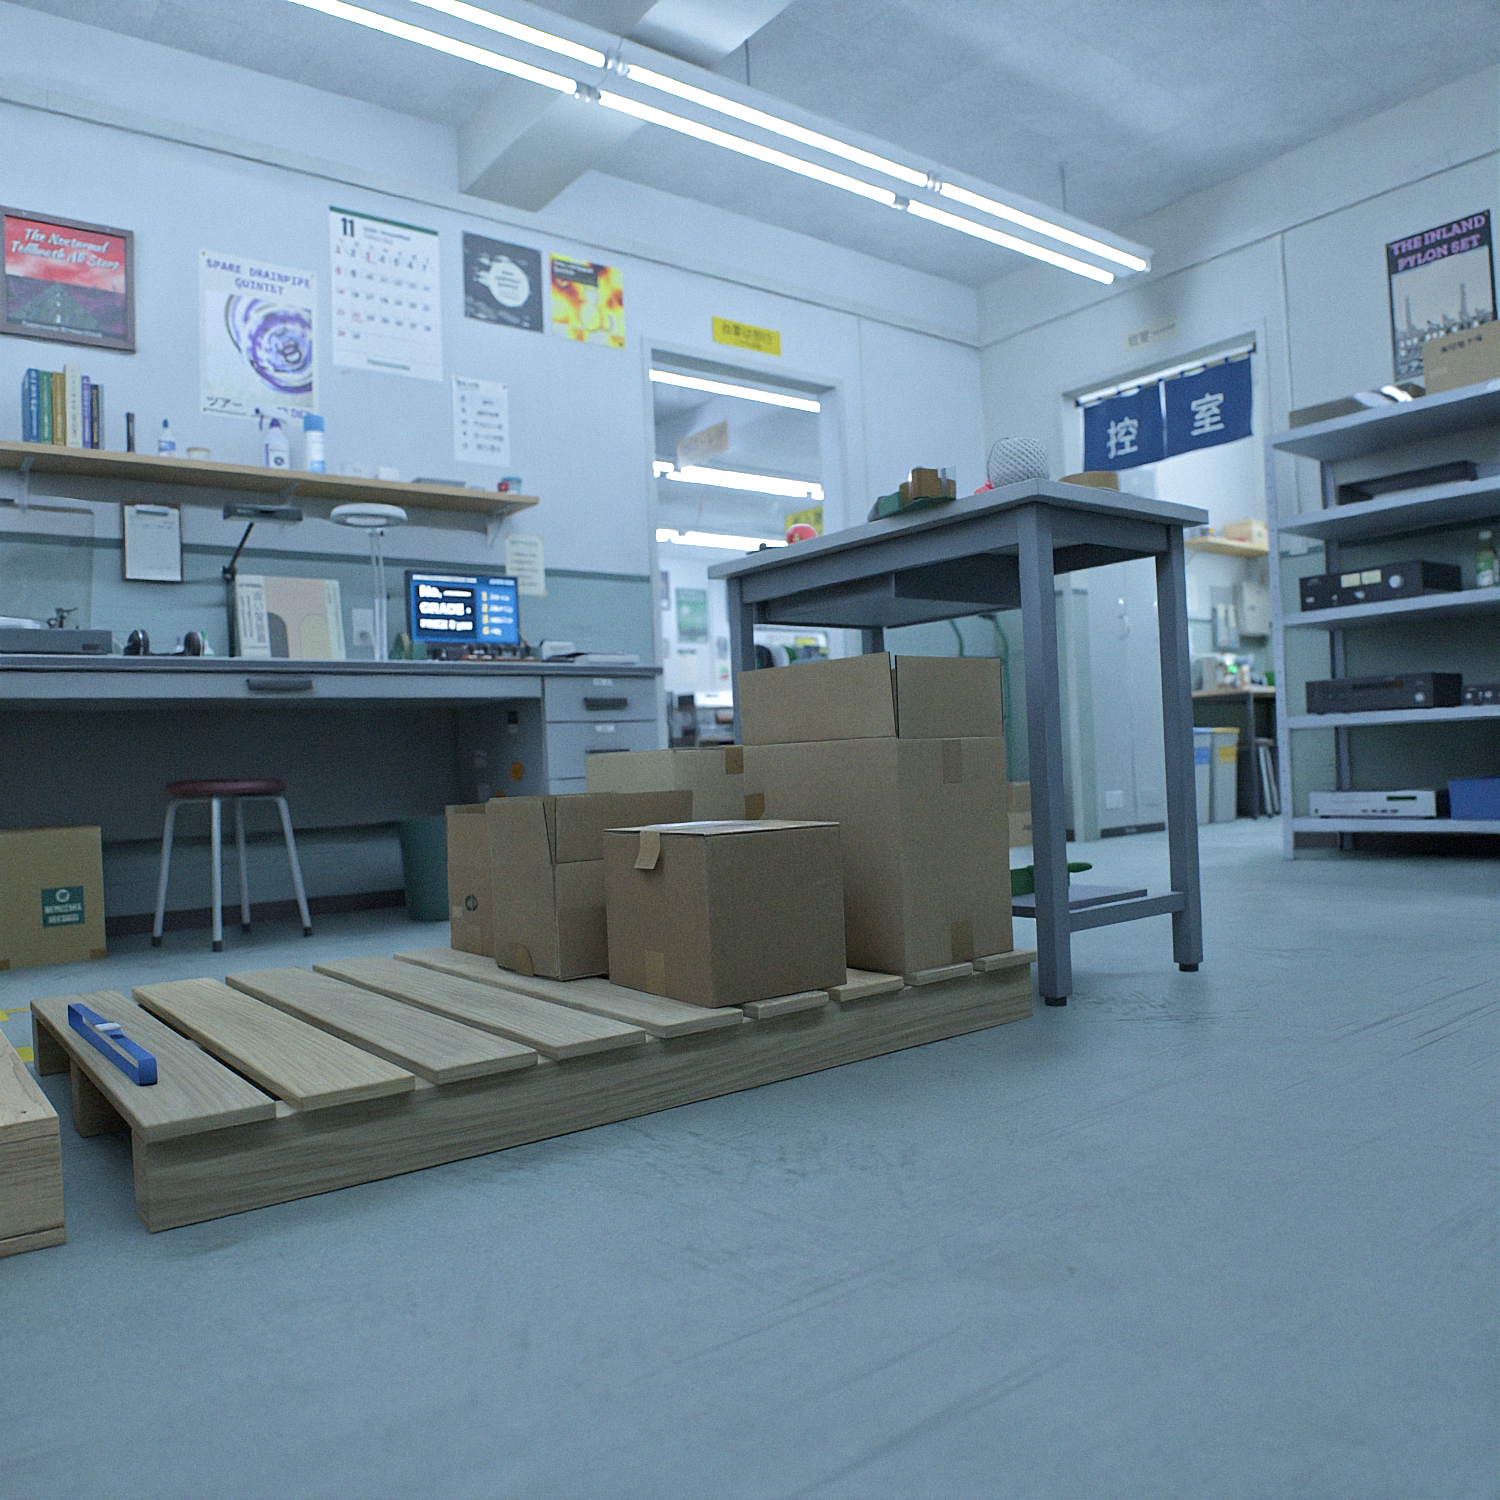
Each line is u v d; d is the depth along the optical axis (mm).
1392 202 4216
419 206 4036
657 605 4575
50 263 3329
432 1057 1310
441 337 4073
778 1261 982
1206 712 6904
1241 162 4586
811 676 1825
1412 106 4141
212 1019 1571
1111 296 5154
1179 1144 1223
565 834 1761
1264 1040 1636
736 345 4859
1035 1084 1478
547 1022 1474
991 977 1806
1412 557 4217
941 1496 650
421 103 3951
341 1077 1234
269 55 3626
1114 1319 849
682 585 11213
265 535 3692
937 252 5348
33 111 3313
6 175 3269
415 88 3860
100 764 3332
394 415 3962
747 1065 1517
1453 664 4119
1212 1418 712
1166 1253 957
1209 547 6808
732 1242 1026
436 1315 904
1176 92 4071
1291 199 4515
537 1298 929
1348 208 4343
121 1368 829
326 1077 1236
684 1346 841
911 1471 676
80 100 3368
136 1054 1247
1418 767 4225
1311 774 4543
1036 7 3570
